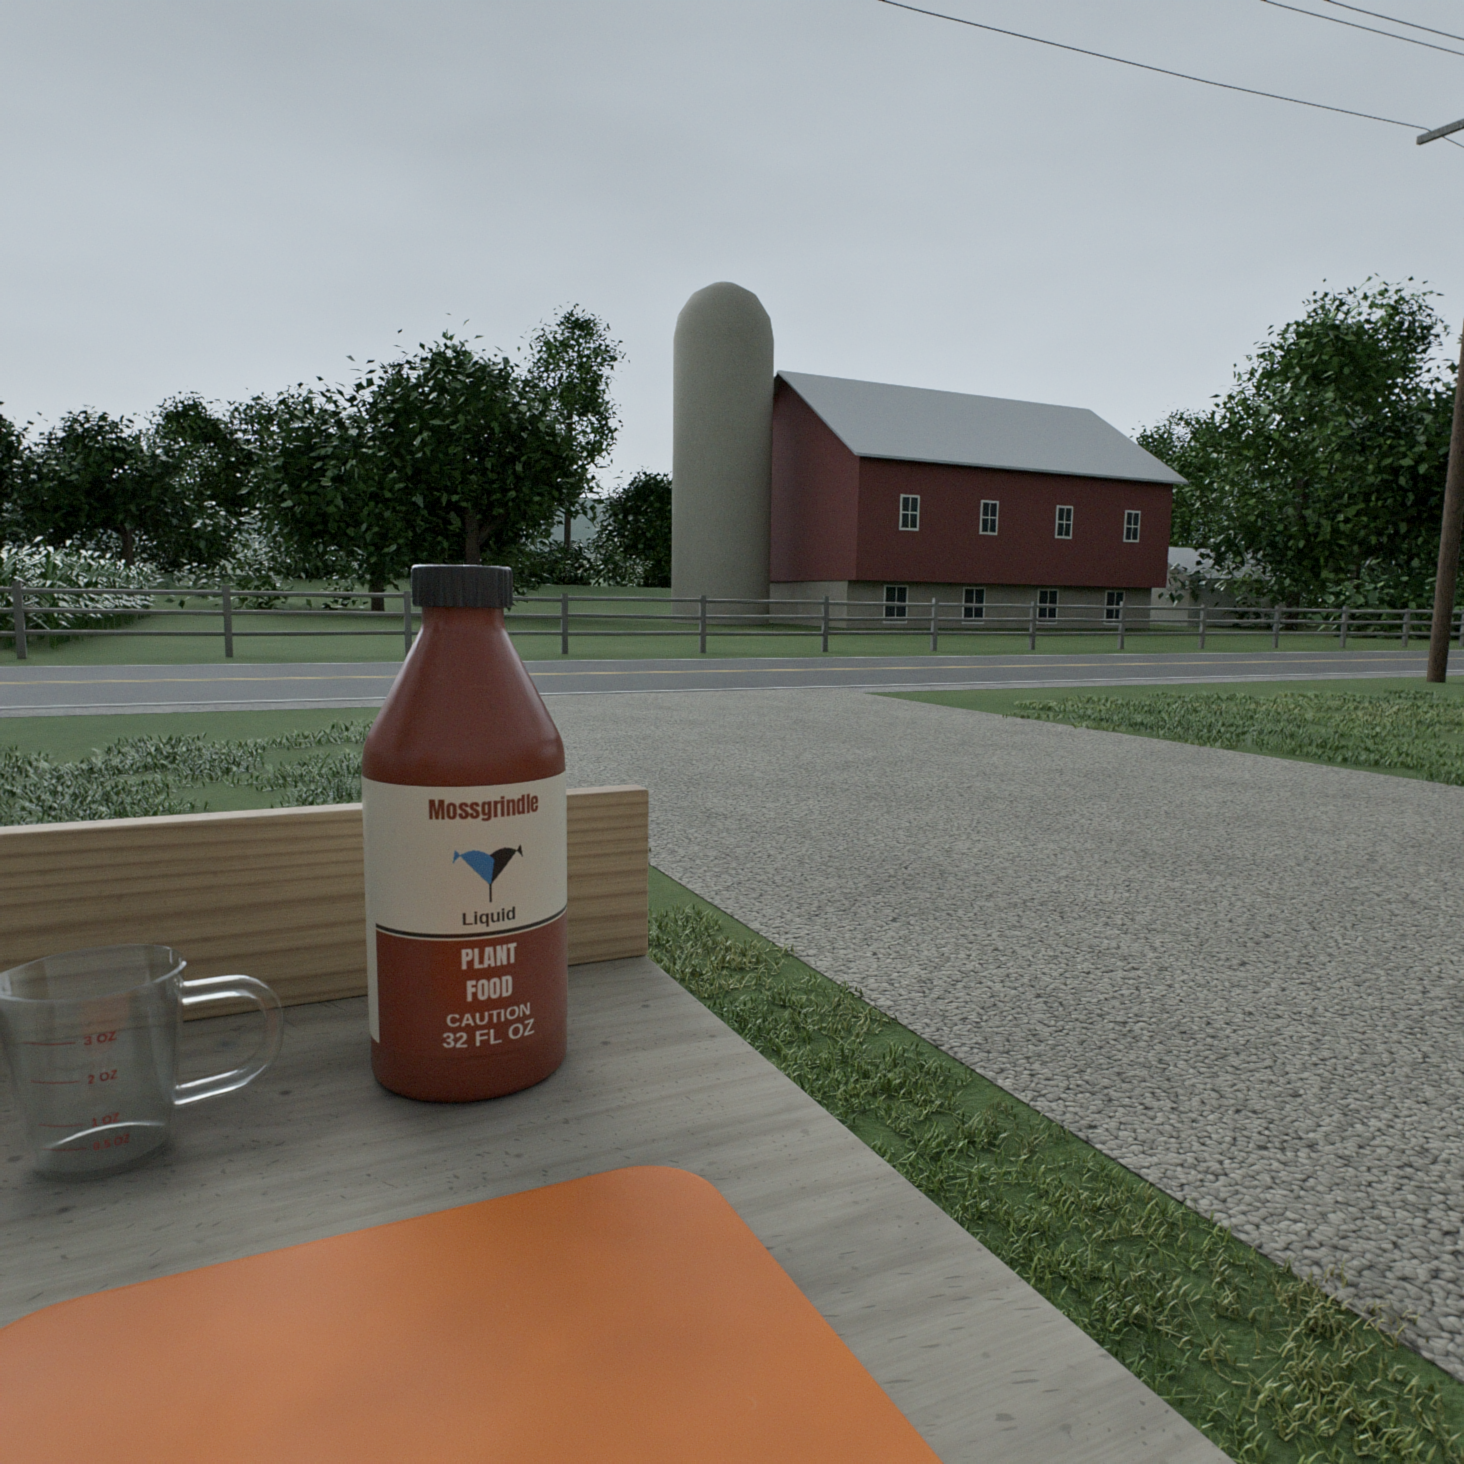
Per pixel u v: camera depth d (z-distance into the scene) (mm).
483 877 418
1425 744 8474
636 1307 306
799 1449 256
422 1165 385
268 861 516
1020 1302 314
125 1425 260
